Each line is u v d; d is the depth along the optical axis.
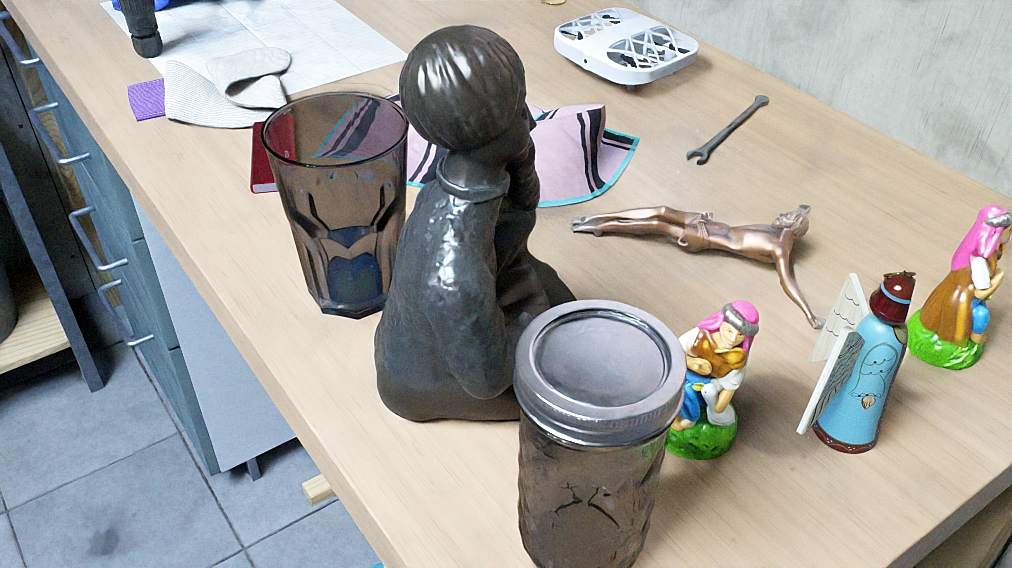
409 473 0.485
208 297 0.629
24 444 1.609
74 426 1.641
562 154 0.667
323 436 0.504
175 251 0.674
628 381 0.358
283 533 1.472
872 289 0.605
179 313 1.261
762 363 0.551
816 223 0.662
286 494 1.530
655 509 0.469
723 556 0.448
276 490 1.537
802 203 0.668
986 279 0.509
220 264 0.619
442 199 0.433
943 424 0.515
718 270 0.619
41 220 1.763
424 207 0.441
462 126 0.400
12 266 1.770
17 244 1.761
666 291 0.602
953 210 0.676
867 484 0.482
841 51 0.768
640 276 0.613
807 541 0.455
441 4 0.955
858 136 0.756
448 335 0.429
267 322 0.575
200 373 1.344
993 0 0.646
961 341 0.536
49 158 1.705
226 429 1.440
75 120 1.159
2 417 1.656
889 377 0.464
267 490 1.536
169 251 1.196
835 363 0.451
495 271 0.459
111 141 0.741
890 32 0.723
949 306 0.529
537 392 0.350
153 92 0.796
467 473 0.485
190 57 0.854
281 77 0.825
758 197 0.687
